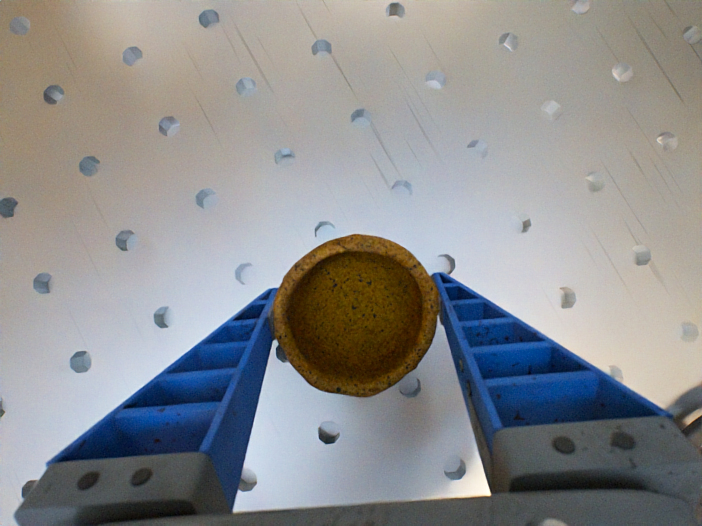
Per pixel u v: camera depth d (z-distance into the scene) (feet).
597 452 0.300
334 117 0.851
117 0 0.873
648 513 0.249
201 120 0.847
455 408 0.792
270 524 0.263
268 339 0.540
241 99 0.853
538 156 0.846
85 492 0.315
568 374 0.376
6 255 0.814
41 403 0.785
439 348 0.803
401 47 0.868
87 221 0.822
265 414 0.787
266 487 0.773
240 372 0.431
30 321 0.801
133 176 0.833
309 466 0.778
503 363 0.428
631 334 0.810
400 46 0.868
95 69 0.856
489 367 0.430
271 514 0.268
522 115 0.855
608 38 0.875
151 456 0.338
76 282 0.810
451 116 0.853
